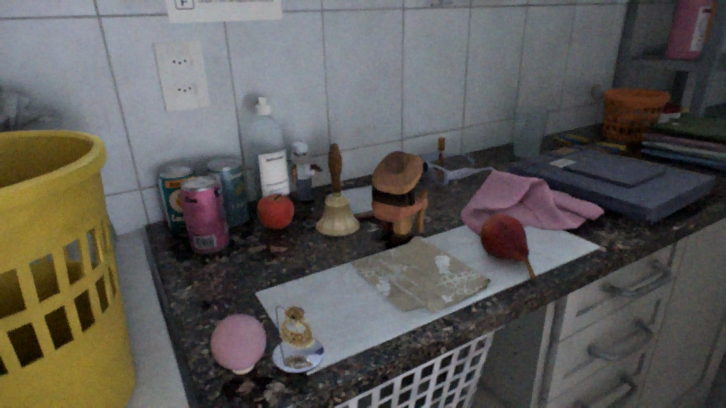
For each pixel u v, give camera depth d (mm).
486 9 1106
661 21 1499
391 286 624
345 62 961
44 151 468
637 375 1027
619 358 830
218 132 873
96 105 754
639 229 775
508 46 1185
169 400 469
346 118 1008
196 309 599
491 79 1193
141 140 807
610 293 831
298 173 891
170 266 707
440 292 600
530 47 1227
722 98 1913
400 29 1002
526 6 1171
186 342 538
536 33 1221
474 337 566
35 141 465
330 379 476
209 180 728
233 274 679
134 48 754
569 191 893
